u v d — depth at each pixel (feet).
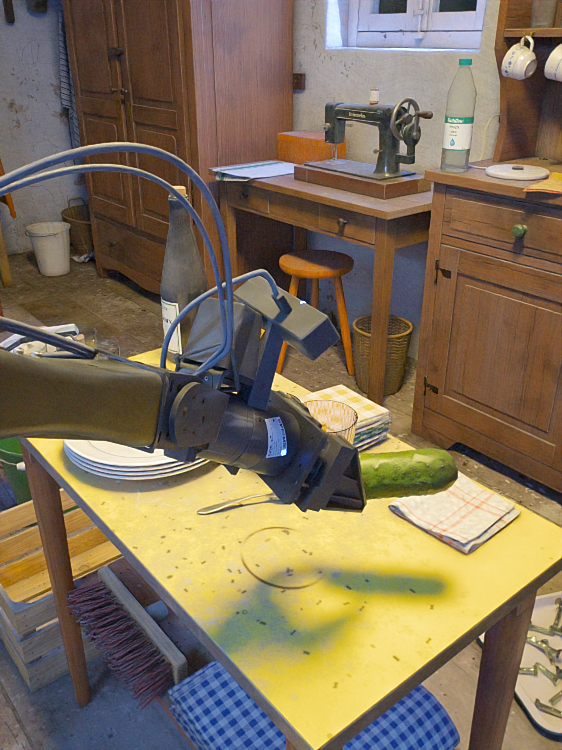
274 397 2.194
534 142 7.164
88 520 5.885
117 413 1.423
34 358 1.335
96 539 6.010
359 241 7.462
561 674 4.847
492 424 6.876
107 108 10.617
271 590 2.420
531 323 6.214
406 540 2.658
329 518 2.779
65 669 4.856
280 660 2.151
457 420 7.223
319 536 2.679
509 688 3.012
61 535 4.031
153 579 2.497
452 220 6.541
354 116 7.716
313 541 2.653
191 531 2.706
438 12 8.158
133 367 1.568
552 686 4.788
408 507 2.773
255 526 2.733
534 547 2.624
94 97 10.910
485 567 2.525
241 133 9.469
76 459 2.991
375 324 7.618
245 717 3.313
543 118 7.048
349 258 8.820
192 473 3.063
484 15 7.300
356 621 2.293
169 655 3.590
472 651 5.062
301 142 9.150
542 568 2.521
